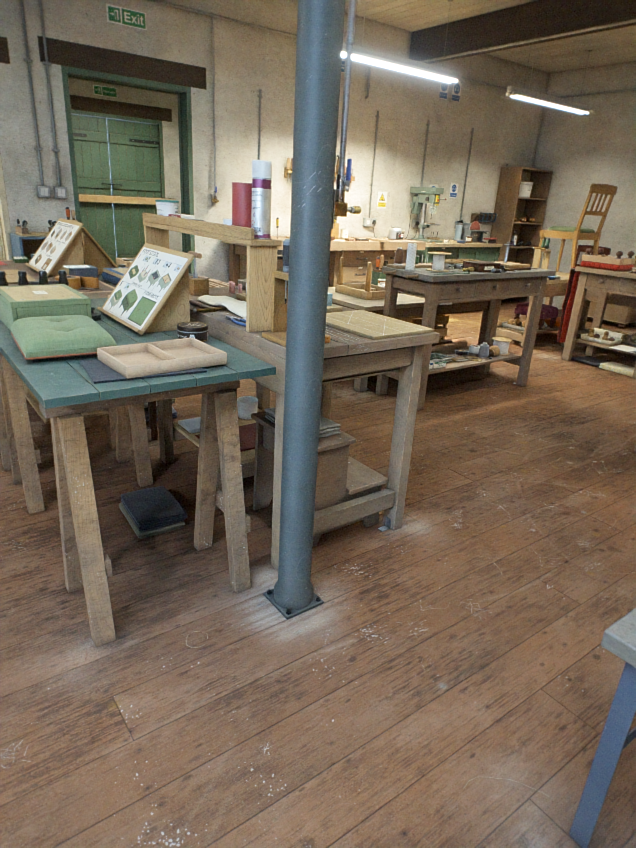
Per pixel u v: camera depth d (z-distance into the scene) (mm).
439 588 2058
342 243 5877
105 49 4594
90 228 8309
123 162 8277
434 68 5295
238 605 1914
